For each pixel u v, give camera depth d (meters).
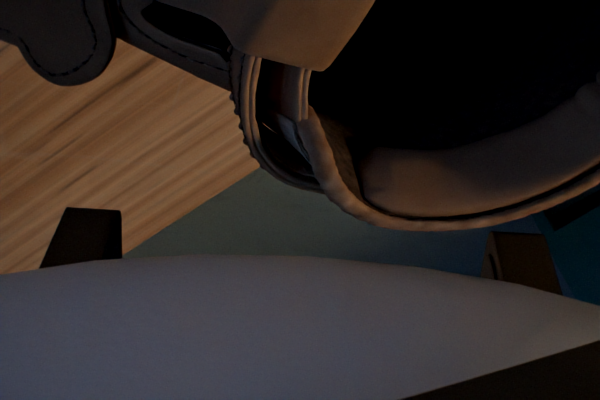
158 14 0.216
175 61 0.190
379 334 0.054
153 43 0.185
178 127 0.261
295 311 0.056
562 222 1.678
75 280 0.060
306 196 1.575
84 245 0.088
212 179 0.274
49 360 0.052
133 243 0.285
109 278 0.060
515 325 0.057
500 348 0.055
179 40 0.183
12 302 0.059
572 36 0.197
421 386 0.051
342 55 0.222
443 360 0.053
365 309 0.057
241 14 0.161
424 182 0.185
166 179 0.272
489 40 0.216
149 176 0.270
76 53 0.195
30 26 0.196
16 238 0.277
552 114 0.188
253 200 1.563
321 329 0.054
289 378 0.050
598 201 1.659
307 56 0.165
